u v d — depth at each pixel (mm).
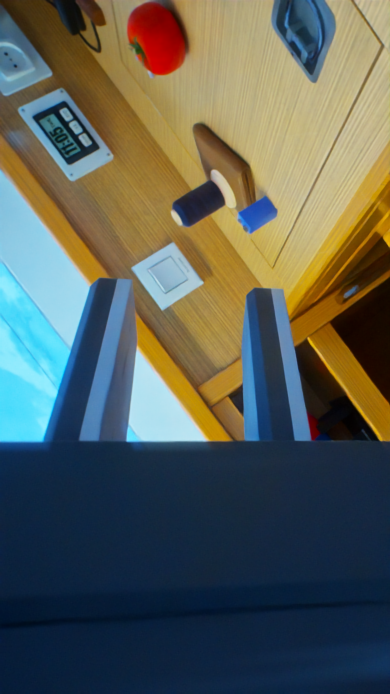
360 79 451
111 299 125
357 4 406
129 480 76
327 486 81
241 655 66
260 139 654
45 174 923
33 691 60
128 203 949
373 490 82
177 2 618
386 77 426
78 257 905
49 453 77
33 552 68
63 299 1150
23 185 898
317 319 992
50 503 72
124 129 963
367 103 462
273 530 75
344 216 563
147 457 79
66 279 1151
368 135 486
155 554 70
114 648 64
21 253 1123
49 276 1141
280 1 474
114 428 111
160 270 939
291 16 498
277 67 536
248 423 124
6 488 73
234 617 69
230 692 63
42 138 921
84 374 105
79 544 69
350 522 77
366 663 68
